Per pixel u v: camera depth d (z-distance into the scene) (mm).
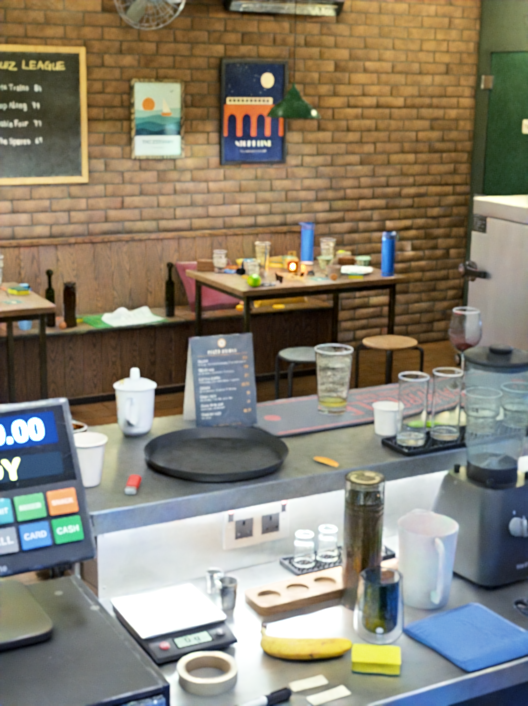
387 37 7319
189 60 6689
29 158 6344
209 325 6611
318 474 2227
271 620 2022
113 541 2082
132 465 2256
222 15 6728
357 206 7487
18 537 1675
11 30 6152
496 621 2008
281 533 2251
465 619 2016
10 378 5963
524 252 4695
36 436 1733
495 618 2019
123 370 6406
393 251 6264
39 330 5373
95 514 2008
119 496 2087
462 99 7709
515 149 7458
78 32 6332
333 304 6880
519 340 4777
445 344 7989
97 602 1839
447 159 7759
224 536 2188
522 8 7261
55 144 6399
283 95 7030
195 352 2474
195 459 2283
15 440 1717
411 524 2135
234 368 2509
